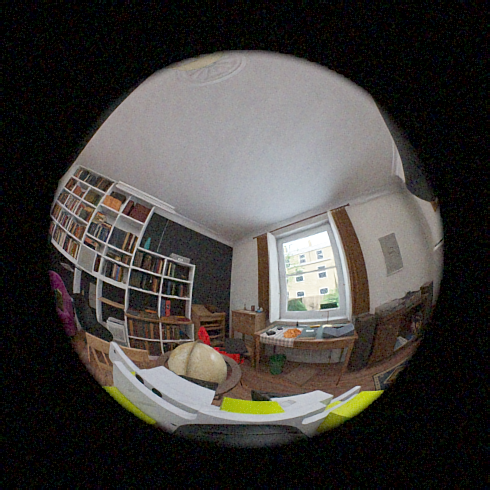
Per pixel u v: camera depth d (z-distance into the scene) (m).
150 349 0.696
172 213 1.724
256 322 1.415
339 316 1.060
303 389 0.382
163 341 0.920
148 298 1.247
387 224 0.689
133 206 1.207
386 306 0.458
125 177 0.803
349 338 0.473
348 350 0.415
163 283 1.404
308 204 1.651
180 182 1.280
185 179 1.249
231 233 2.705
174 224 1.962
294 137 0.694
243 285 2.469
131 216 1.110
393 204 0.527
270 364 0.953
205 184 1.384
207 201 1.714
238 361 0.839
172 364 0.252
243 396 0.424
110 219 0.847
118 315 0.678
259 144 0.849
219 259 2.693
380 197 0.771
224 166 1.134
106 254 0.689
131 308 0.888
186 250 2.077
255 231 2.575
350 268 1.080
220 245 2.827
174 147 0.750
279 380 0.678
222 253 2.814
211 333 1.564
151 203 1.392
